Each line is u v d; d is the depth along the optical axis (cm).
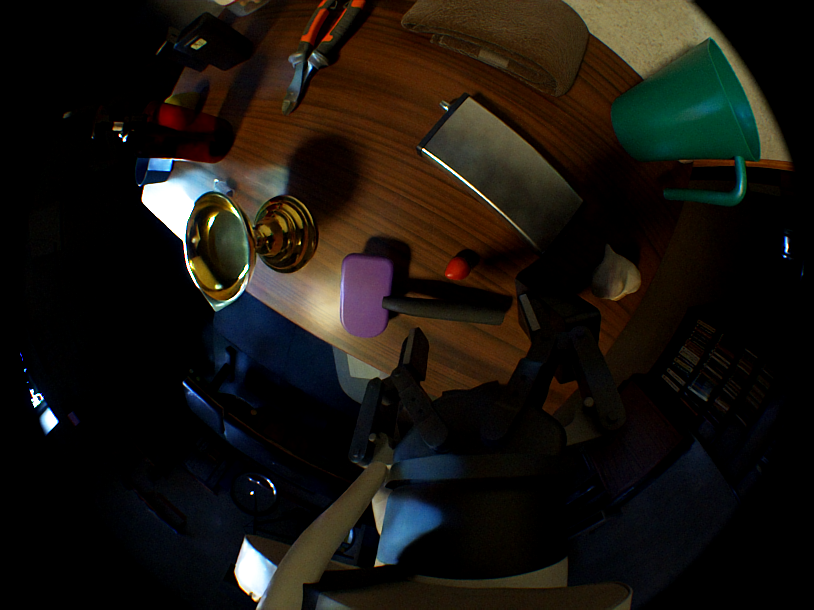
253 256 15.6
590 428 6.9
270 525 143.2
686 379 77.2
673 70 5.5
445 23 14.1
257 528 119.0
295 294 28.3
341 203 24.5
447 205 23.6
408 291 26.7
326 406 126.8
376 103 20.9
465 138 18.9
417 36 17.6
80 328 49.6
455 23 13.9
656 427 63.9
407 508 5.5
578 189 21.4
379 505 28.2
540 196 19.8
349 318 24.4
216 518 108.8
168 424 138.8
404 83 19.9
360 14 16.5
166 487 93.2
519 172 19.3
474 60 18.2
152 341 127.4
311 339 112.7
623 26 8.8
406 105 20.7
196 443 151.2
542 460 5.7
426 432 9.3
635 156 17.9
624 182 20.1
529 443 7.4
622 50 13.0
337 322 28.8
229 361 121.3
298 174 23.8
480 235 24.2
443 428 9.1
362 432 11.5
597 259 23.4
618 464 72.1
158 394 154.6
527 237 21.1
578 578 41.9
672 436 51.4
